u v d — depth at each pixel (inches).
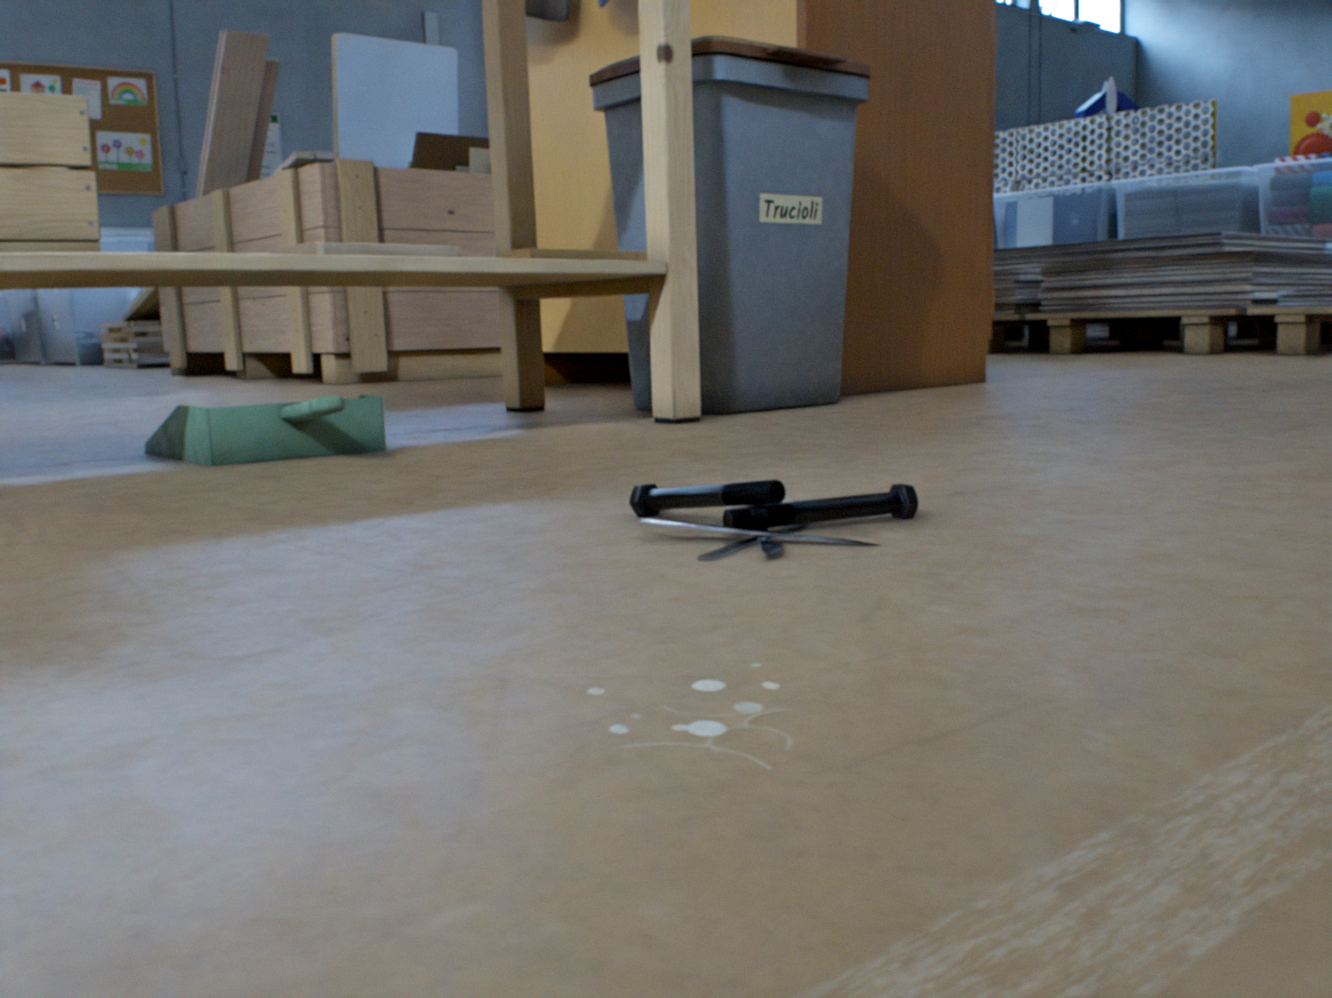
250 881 11.94
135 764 15.28
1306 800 13.11
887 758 14.73
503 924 10.94
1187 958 10.00
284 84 405.67
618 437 57.20
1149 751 14.75
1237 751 14.65
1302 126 365.03
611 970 10.11
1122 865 11.75
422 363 125.70
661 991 9.78
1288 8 666.86
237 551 29.98
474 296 127.98
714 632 20.85
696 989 9.79
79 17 361.92
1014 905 11.02
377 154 157.72
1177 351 145.69
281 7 402.14
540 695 17.60
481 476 43.63
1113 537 28.57
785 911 11.02
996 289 153.51
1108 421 57.97
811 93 69.00
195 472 47.35
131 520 35.51
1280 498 33.61
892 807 13.27
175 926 11.04
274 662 19.82
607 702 17.18
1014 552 27.11
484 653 19.95
